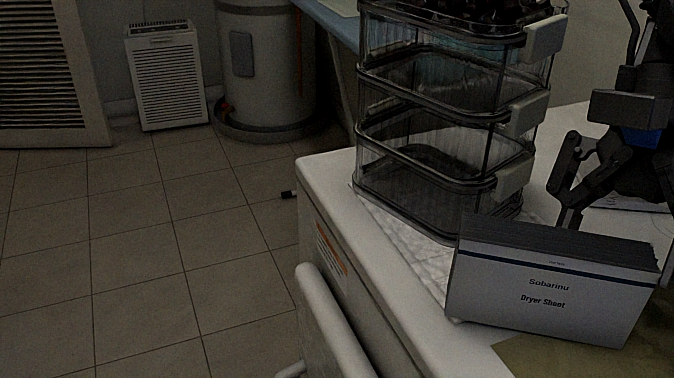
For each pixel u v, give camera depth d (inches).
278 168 94.83
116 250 76.21
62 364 59.82
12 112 103.20
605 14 44.77
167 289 69.92
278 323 65.35
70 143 99.29
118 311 66.61
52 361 60.12
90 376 58.57
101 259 74.58
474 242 16.59
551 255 16.16
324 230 25.76
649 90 16.10
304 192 27.75
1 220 81.68
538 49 17.75
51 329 64.00
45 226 80.58
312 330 26.07
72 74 91.81
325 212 24.71
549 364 17.23
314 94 106.56
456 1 18.02
